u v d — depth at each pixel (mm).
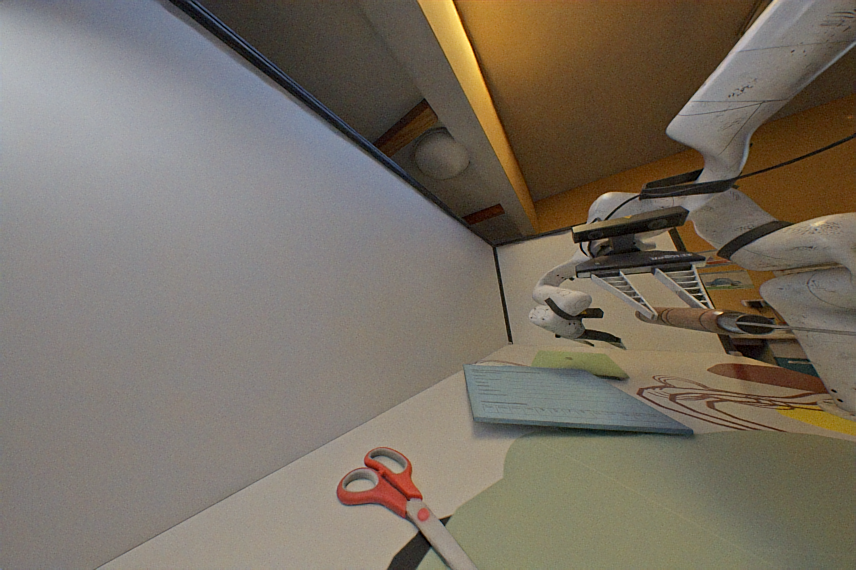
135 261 194
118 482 163
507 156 1291
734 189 360
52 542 140
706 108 217
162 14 250
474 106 729
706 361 613
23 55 172
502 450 258
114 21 217
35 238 159
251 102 311
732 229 368
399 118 760
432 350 539
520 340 1090
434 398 429
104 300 176
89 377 164
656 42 1092
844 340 295
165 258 209
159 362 192
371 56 576
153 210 210
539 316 471
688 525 161
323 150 400
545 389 379
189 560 152
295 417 267
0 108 159
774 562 136
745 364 567
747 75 190
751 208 354
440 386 499
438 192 1229
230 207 262
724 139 226
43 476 143
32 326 151
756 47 180
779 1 167
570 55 1131
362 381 356
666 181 320
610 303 900
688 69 1224
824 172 1418
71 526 146
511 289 1175
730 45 1118
